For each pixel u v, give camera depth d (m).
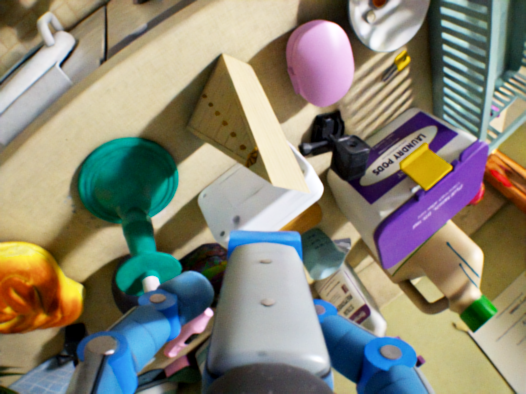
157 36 0.235
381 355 0.088
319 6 0.272
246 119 0.213
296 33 0.264
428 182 0.322
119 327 0.098
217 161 0.335
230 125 0.229
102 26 0.558
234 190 0.325
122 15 0.531
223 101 0.244
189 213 0.362
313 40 0.259
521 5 0.374
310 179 0.295
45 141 0.236
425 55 0.371
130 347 0.091
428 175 0.327
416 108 0.414
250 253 0.066
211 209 0.325
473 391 0.467
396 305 0.633
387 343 0.094
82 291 0.344
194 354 0.605
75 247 0.316
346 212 0.433
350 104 0.368
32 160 0.239
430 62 0.383
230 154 0.221
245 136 0.211
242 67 0.268
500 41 0.420
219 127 0.241
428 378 0.519
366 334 0.100
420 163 0.339
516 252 0.579
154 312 0.109
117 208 0.263
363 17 0.290
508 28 0.409
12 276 0.250
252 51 0.275
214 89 0.260
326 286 0.597
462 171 0.338
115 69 0.233
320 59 0.268
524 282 0.535
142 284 0.214
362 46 0.322
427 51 0.368
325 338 0.103
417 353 0.557
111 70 0.233
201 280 0.135
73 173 0.267
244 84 0.246
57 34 0.536
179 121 0.287
